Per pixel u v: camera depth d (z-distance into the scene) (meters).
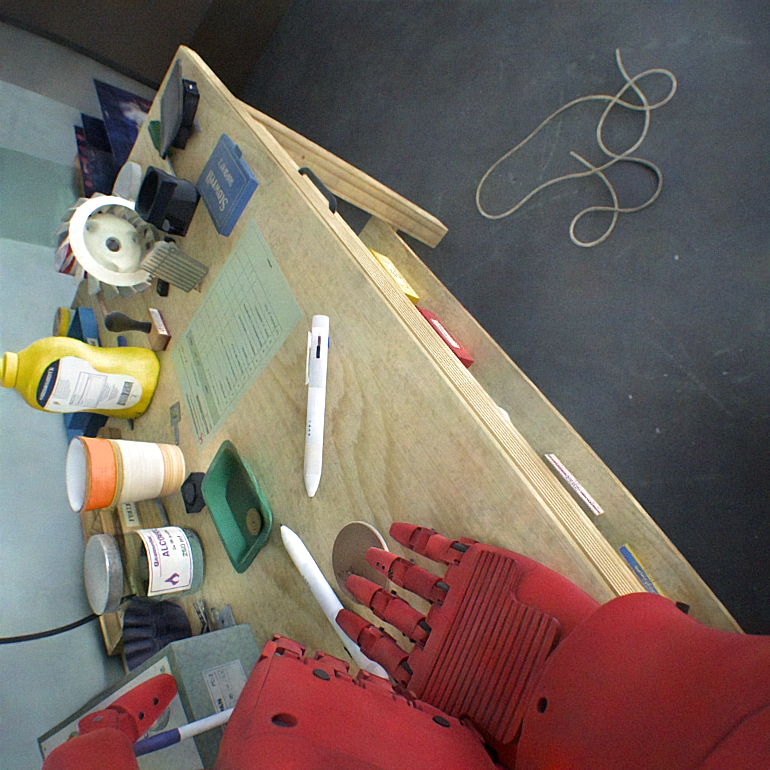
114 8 1.607
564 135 1.020
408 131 1.338
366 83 1.485
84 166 1.247
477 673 0.161
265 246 0.457
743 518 0.739
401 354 0.330
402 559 0.262
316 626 0.360
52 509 0.709
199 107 0.610
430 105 1.292
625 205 0.921
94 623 0.630
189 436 0.523
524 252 1.062
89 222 0.560
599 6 0.979
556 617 0.150
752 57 0.765
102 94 1.269
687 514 0.799
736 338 0.774
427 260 1.246
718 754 0.064
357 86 1.513
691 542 0.789
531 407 0.807
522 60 1.106
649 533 0.665
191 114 0.586
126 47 1.729
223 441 0.443
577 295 0.973
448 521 0.291
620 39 0.944
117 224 0.581
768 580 0.702
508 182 1.106
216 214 0.509
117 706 0.133
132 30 1.694
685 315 0.833
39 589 0.614
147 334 0.587
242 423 0.454
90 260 0.532
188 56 0.669
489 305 1.109
